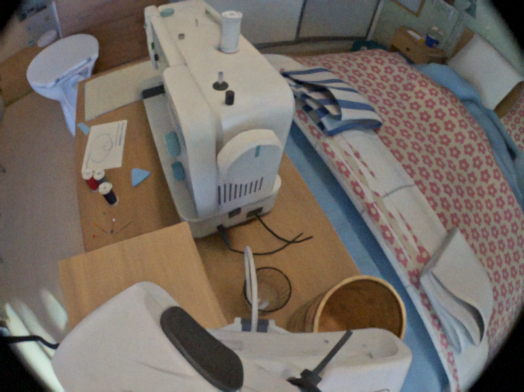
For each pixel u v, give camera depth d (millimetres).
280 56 1023
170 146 315
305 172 846
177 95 266
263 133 271
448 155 917
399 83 1121
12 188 1217
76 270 277
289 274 462
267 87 284
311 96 744
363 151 750
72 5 1103
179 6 411
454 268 520
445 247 559
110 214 483
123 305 60
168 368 53
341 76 1097
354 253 711
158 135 484
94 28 1350
